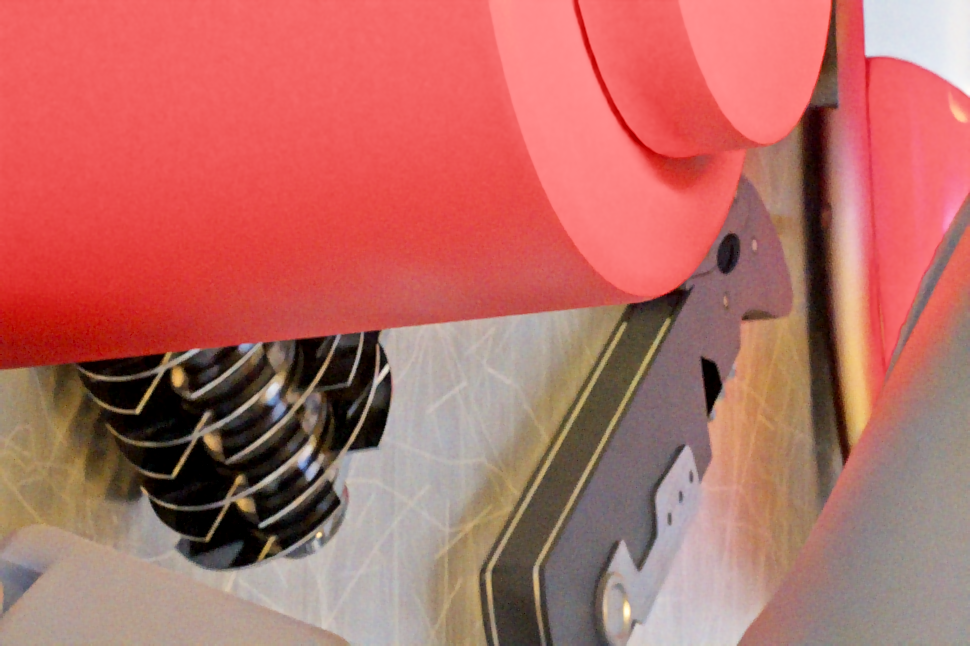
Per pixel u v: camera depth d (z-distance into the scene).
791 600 0.145
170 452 0.405
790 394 0.651
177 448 0.404
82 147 0.237
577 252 0.225
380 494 0.488
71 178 0.239
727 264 0.595
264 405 0.401
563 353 0.552
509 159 0.219
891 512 0.143
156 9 0.229
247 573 0.450
